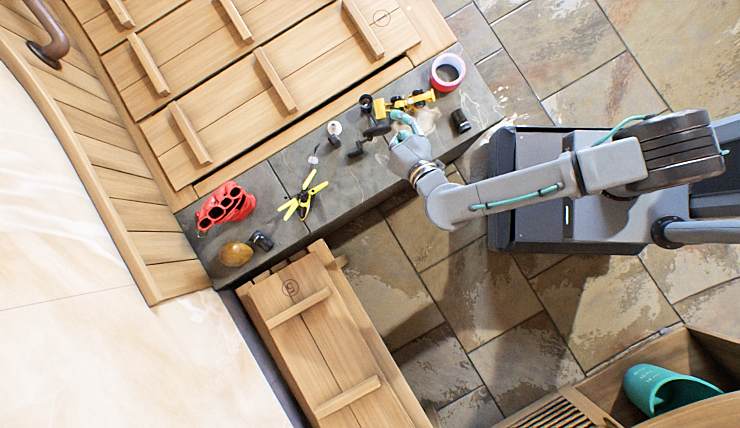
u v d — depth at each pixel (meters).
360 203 1.146
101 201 0.863
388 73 1.154
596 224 1.018
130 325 0.768
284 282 1.190
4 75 0.866
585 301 1.595
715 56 1.601
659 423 1.167
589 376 1.509
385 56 1.142
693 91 1.599
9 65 0.887
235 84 1.168
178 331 0.901
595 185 0.538
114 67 1.195
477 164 1.644
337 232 1.671
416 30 1.153
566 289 1.601
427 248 1.643
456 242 1.637
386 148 1.146
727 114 1.590
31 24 1.063
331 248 1.671
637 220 1.012
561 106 1.630
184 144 1.171
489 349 1.613
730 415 1.159
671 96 1.603
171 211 1.173
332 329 1.176
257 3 1.173
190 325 0.959
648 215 1.010
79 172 0.869
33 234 0.676
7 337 0.553
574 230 1.024
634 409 1.483
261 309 1.192
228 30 1.175
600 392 1.492
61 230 0.736
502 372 1.606
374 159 1.147
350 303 1.236
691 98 1.598
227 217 1.027
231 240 1.166
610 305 1.588
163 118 1.178
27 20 1.061
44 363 0.572
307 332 1.180
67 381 0.586
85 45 1.218
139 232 0.956
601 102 1.620
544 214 1.368
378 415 1.158
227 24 1.180
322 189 1.154
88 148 0.947
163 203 1.155
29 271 0.630
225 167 1.176
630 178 0.527
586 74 1.631
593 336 1.588
